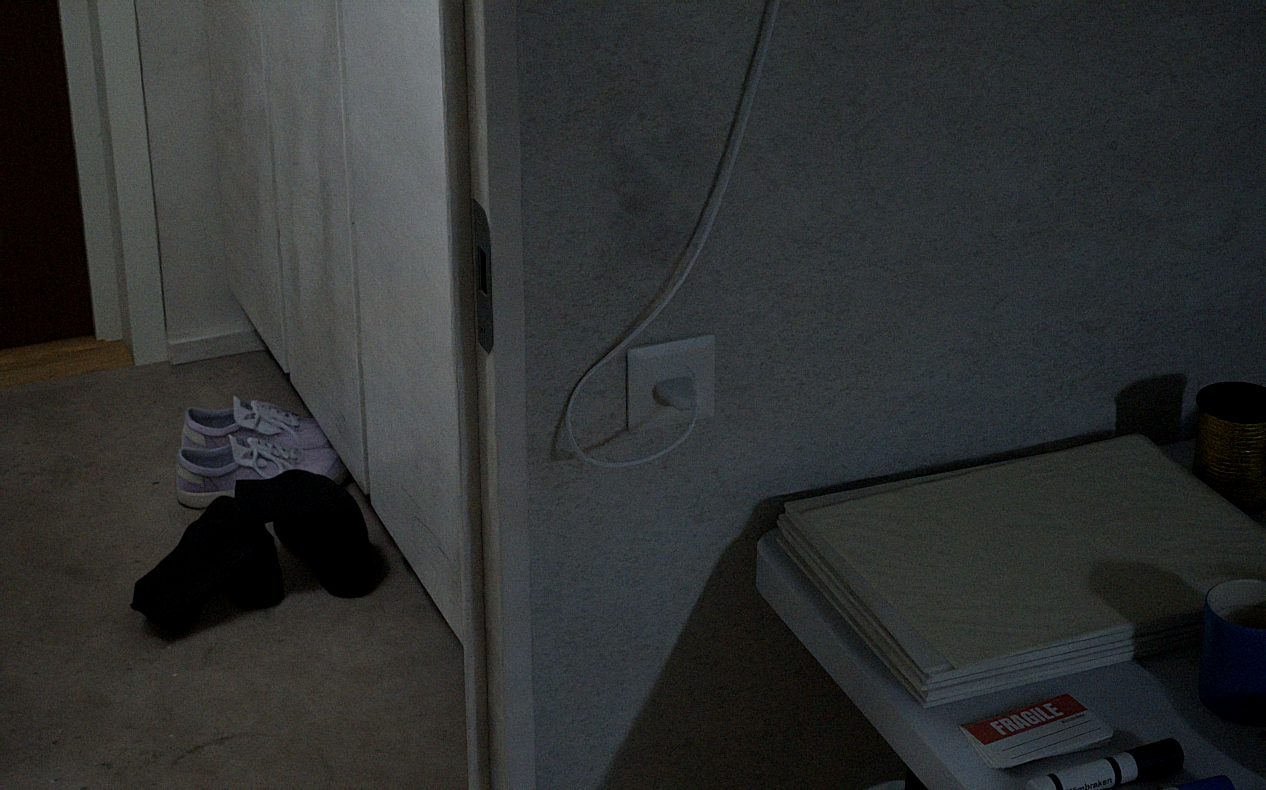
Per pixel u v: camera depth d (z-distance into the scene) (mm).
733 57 2340
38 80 4348
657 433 2477
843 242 2465
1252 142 2595
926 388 2573
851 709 2710
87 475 4166
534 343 2386
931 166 2466
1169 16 2495
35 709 3604
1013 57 2450
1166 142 2556
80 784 3454
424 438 3504
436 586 3580
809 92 2384
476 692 2571
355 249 3690
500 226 2309
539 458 2440
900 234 2486
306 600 3840
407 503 3645
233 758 3500
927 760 2243
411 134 3308
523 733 2551
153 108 4327
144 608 3736
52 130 4392
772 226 2429
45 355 4513
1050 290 2579
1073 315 2602
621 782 2637
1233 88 2559
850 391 2540
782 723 2683
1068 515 2495
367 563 3851
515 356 2370
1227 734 2247
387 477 3721
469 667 2556
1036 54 2458
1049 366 2618
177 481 4061
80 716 3588
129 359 4506
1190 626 2357
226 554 3772
